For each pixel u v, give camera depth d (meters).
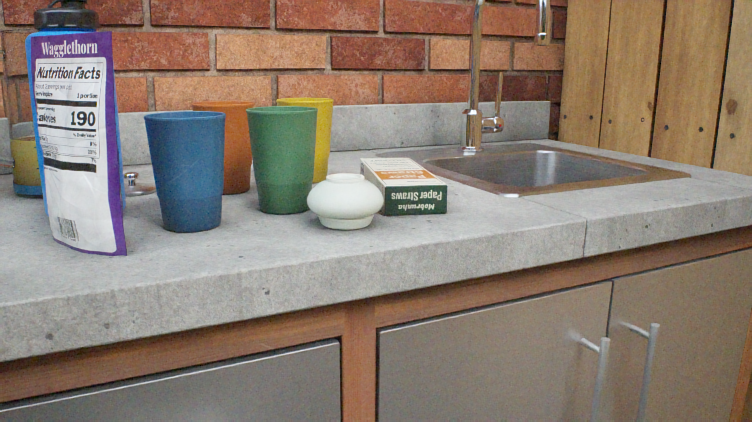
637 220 0.727
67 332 0.456
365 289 0.571
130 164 1.006
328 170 0.974
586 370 0.792
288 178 0.674
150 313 0.483
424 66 1.248
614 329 0.799
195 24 1.026
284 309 0.537
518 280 0.700
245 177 0.798
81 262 0.520
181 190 0.596
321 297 0.551
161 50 1.011
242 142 0.777
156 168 0.598
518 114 1.355
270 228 0.634
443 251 0.603
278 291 0.530
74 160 0.526
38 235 0.599
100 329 0.467
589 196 0.801
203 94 1.059
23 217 0.668
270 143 0.660
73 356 0.491
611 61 1.278
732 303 0.921
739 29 1.013
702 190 0.848
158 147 0.586
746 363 0.990
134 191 0.780
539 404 0.765
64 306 0.451
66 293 0.451
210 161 0.602
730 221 0.820
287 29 1.107
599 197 0.795
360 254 0.560
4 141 0.911
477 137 1.167
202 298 0.500
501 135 1.346
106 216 0.529
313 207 0.620
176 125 0.574
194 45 1.034
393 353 0.639
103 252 0.539
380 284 0.577
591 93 1.341
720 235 0.867
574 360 0.776
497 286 0.687
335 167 1.002
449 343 0.671
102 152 0.515
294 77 1.128
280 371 0.582
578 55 1.363
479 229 0.637
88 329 0.463
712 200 0.791
